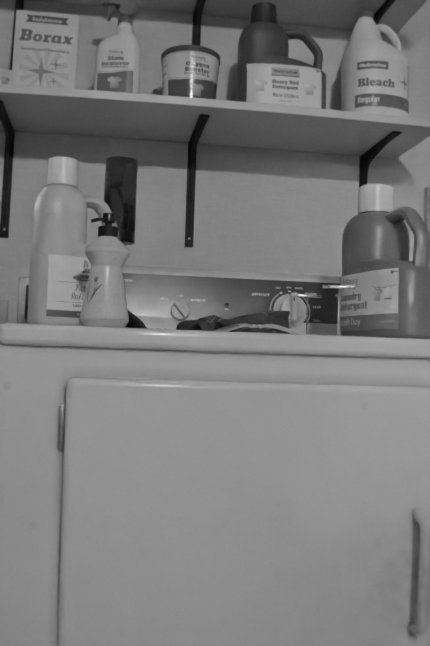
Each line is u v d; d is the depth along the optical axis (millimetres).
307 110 1619
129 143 1846
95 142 1834
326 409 1037
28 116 1683
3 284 1783
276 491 1021
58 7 1839
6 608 989
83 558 979
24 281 1787
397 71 1709
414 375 1090
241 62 1696
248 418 1021
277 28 1692
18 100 1575
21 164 1805
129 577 986
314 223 1903
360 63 1711
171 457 1003
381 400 1050
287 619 1013
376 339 1075
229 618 1002
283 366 1063
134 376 1032
